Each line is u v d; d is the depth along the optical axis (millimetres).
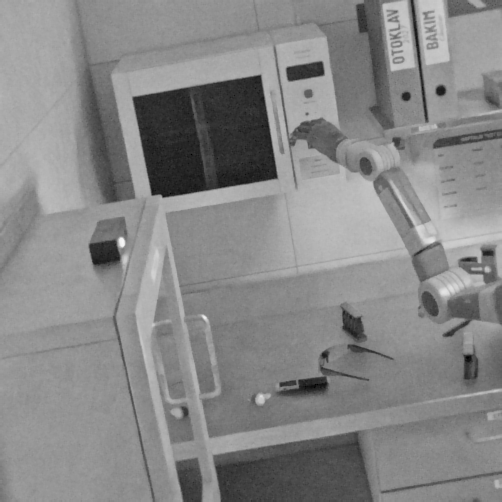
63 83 2314
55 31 2321
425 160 2822
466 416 2329
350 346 2579
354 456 2957
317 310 2904
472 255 2884
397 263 2884
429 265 2176
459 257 2885
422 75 2472
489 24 2728
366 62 2745
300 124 2407
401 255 2894
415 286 2904
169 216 2844
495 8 2716
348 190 2839
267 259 2885
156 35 2710
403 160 2820
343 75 2753
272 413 2363
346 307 2688
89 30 2702
